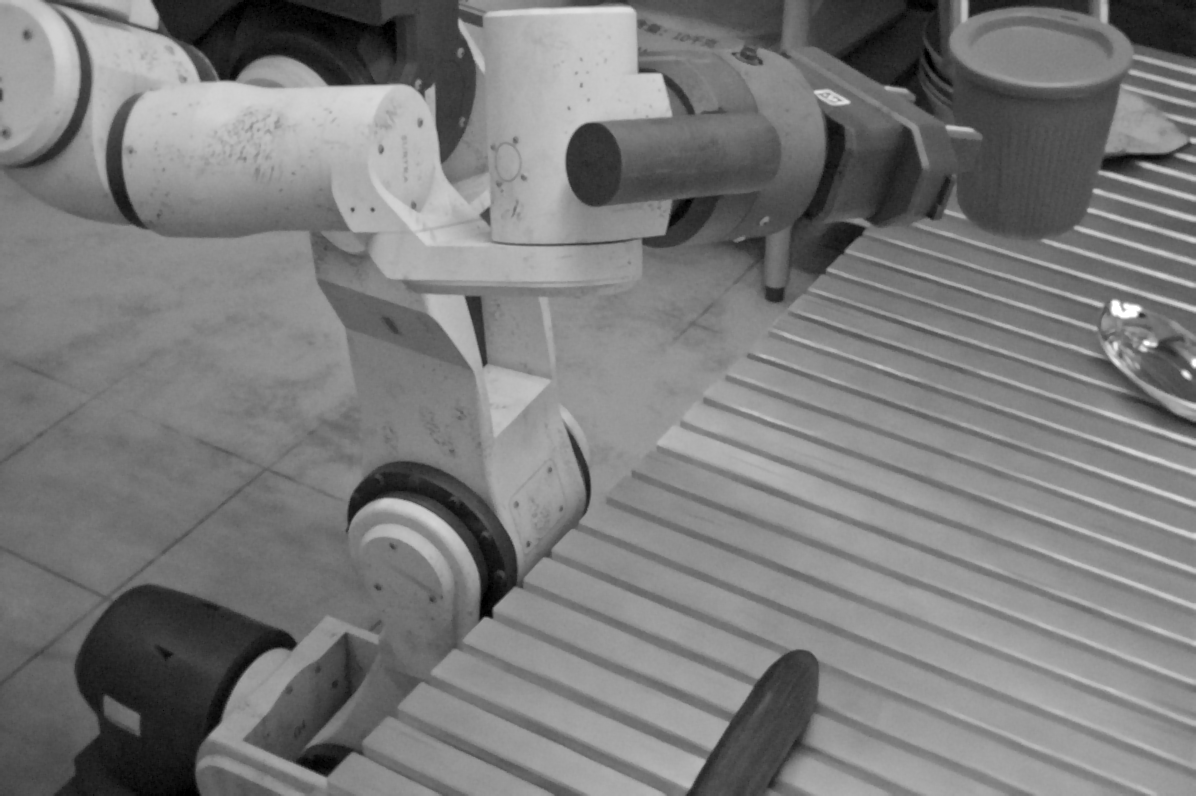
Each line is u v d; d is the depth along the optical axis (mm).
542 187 811
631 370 2731
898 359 1509
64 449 2571
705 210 855
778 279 2848
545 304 1421
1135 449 1419
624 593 1285
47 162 901
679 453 1411
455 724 1186
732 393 1470
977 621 1267
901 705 1203
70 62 872
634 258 832
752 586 1292
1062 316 1562
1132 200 1715
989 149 1041
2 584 2352
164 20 1303
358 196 846
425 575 1415
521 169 813
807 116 880
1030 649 1246
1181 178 1756
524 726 1198
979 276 1609
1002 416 1450
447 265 834
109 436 2595
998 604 1280
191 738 1731
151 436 2596
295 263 2949
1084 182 1054
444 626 1436
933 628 1268
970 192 1071
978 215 1075
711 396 1466
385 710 1605
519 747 1171
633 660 1233
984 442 1424
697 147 797
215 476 2528
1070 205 1059
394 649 1479
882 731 1187
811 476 1389
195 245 2988
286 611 2320
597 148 778
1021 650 1245
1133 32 2830
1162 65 1939
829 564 1311
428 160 891
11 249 2972
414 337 1349
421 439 1413
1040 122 1018
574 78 802
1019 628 1262
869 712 1198
